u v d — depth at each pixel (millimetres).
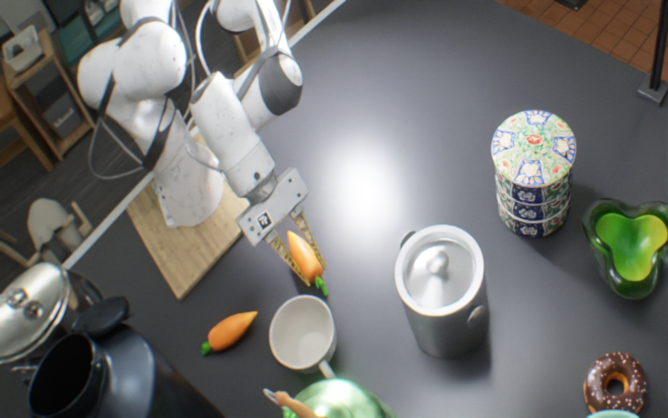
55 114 2494
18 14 3222
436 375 853
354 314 934
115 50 835
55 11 3301
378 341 899
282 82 908
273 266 1007
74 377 627
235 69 2870
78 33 2552
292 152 1192
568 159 925
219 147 848
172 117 959
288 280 986
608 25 2796
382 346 892
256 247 1037
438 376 852
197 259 1010
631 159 1094
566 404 800
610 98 1206
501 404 812
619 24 2794
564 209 989
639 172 1072
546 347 867
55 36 3462
